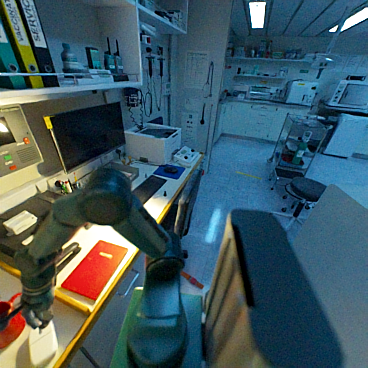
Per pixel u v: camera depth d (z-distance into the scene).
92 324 0.549
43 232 0.329
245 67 4.081
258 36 3.738
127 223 0.335
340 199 1.030
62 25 0.896
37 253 0.348
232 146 3.954
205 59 2.066
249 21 2.725
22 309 0.392
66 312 0.560
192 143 2.581
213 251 1.623
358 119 3.317
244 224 0.277
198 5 1.851
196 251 1.613
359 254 0.910
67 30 0.923
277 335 0.161
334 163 3.477
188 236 1.753
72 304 0.539
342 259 1.001
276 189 2.566
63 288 0.619
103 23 1.067
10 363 0.460
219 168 3.020
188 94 2.331
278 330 0.164
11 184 0.845
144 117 1.802
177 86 2.329
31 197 0.900
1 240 0.657
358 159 3.726
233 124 4.247
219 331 0.285
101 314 0.586
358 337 0.897
